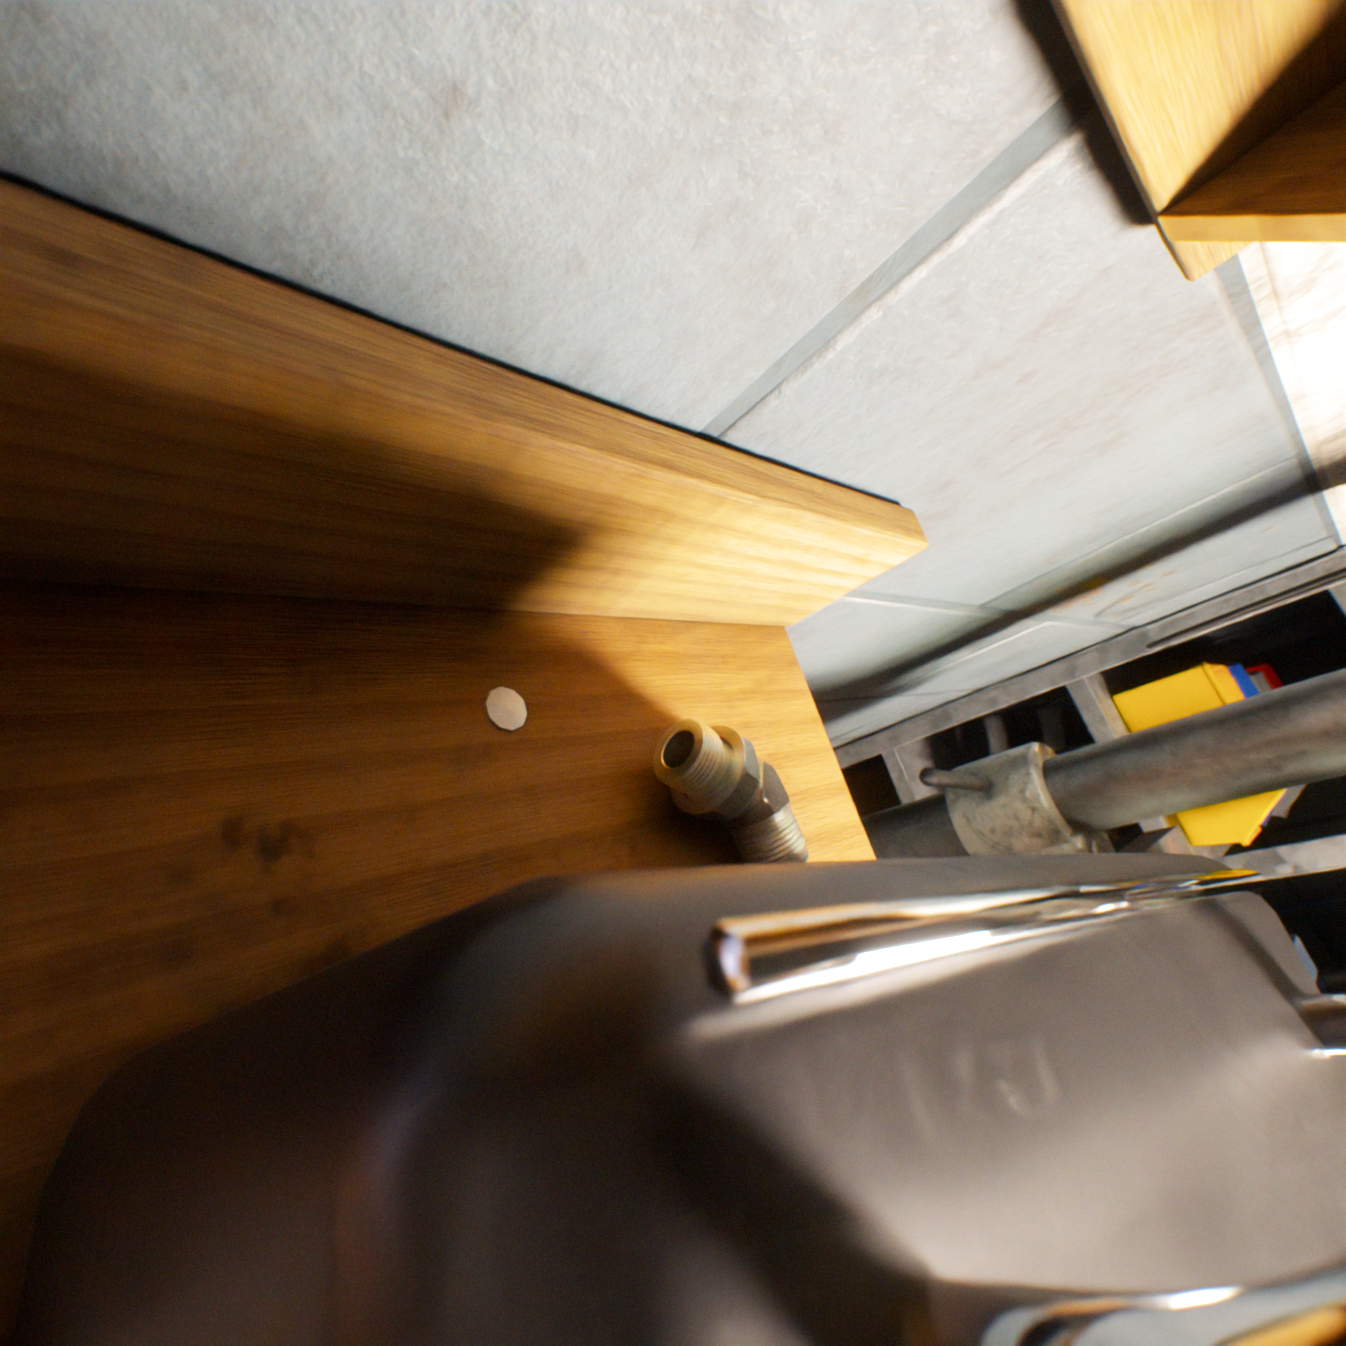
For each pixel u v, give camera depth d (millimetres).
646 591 294
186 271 135
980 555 491
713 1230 53
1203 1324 53
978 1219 73
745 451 270
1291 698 588
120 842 168
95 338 125
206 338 132
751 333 212
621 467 205
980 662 933
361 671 222
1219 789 614
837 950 64
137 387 136
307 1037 70
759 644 383
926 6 146
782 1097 62
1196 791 622
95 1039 154
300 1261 56
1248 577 939
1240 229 185
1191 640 1489
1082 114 184
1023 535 479
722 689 343
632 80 140
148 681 185
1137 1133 101
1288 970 188
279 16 117
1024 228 210
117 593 189
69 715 172
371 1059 60
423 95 131
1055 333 266
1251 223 181
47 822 162
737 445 264
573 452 192
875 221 189
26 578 176
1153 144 167
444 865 215
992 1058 86
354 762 209
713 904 73
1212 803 630
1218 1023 140
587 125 144
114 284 125
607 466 202
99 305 122
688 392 227
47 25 111
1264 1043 152
